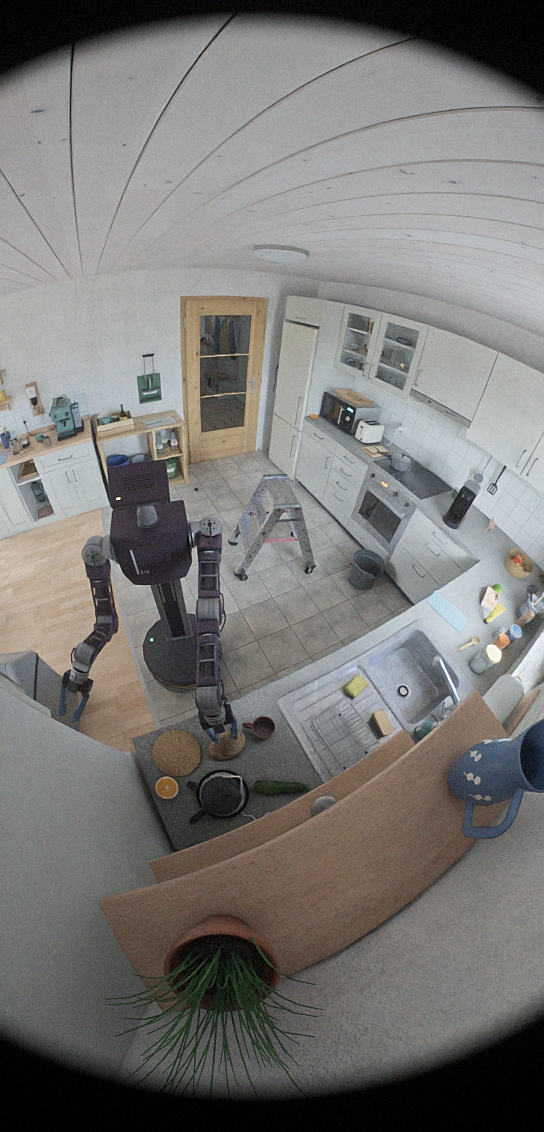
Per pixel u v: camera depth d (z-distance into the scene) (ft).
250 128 0.499
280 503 7.272
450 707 3.388
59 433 8.339
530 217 0.541
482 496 6.940
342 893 0.812
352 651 4.225
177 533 3.505
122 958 0.573
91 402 9.001
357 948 0.586
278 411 11.348
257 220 2.094
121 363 8.557
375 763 2.063
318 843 0.993
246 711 3.570
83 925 0.593
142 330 8.061
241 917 0.734
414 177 0.685
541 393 3.876
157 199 1.366
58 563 8.632
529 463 4.681
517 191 0.404
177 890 0.804
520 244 0.890
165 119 0.388
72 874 0.820
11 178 0.479
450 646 4.304
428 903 0.678
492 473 6.446
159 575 3.878
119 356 8.351
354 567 8.355
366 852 0.948
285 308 9.402
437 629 4.524
